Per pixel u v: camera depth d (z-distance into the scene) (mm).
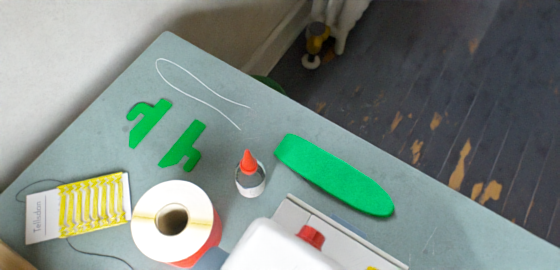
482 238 549
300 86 1532
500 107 1516
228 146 601
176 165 585
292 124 622
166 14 803
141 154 591
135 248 529
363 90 1534
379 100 1514
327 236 432
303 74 1559
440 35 1670
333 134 616
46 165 579
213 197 564
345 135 616
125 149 594
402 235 548
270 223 302
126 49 749
